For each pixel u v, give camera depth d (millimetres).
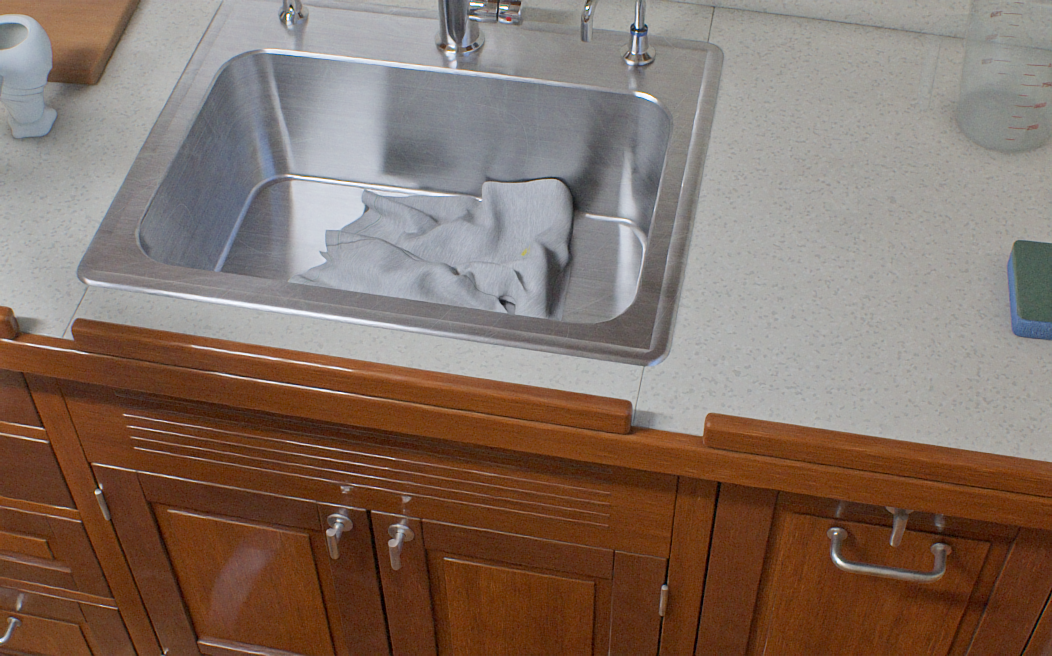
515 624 1663
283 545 1635
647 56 1622
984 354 1364
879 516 1388
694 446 1299
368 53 1642
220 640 1839
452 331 1381
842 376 1349
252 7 1698
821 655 1591
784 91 1600
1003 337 1377
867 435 1265
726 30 1667
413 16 1683
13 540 1754
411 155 1714
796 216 1479
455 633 1704
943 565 1390
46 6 1679
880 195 1498
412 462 1466
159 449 1539
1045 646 1496
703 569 1507
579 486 1443
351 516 1560
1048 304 1360
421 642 1728
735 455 1295
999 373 1350
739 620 1564
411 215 1681
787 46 1649
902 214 1480
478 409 1316
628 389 1342
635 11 1589
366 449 1466
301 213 1729
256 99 1689
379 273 1599
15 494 1667
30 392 1514
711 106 1579
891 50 1645
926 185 1507
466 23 1613
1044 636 1483
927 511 1300
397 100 1664
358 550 1606
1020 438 1303
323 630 1760
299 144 1735
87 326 1349
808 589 1503
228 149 1675
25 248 1461
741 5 1685
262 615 1763
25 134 1562
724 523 1442
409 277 1584
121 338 1343
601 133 1642
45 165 1537
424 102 1659
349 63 1641
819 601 1516
